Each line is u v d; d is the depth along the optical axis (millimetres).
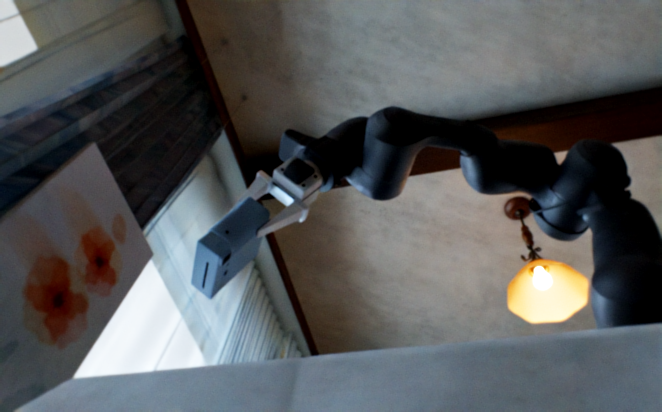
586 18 2052
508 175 989
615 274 718
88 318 1191
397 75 2254
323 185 929
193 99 1983
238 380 369
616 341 318
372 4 2110
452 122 939
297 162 870
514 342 340
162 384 385
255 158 2549
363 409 319
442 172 2480
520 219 2451
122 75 1566
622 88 2181
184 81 1965
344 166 934
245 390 359
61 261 1137
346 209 2650
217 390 365
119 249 1336
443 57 2192
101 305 1239
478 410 300
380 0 2099
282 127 2445
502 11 2071
